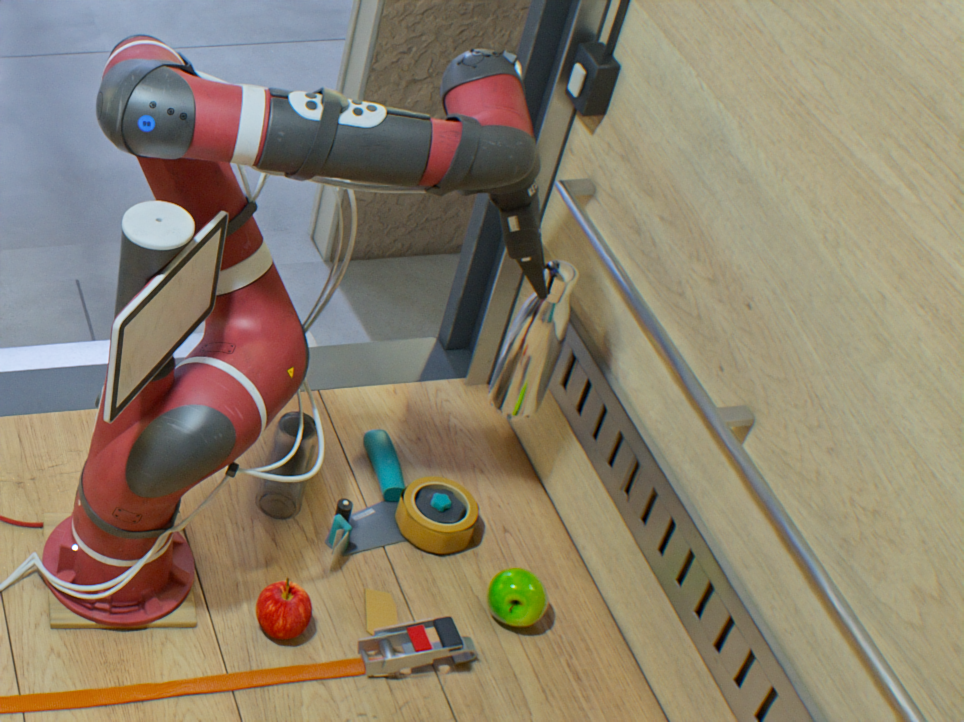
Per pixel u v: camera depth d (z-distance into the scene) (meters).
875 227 1.633
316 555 2.293
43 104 4.604
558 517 2.363
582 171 2.221
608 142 2.146
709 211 1.924
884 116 1.608
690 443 2.003
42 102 4.611
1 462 2.406
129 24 4.944
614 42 2.103
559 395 2.307
